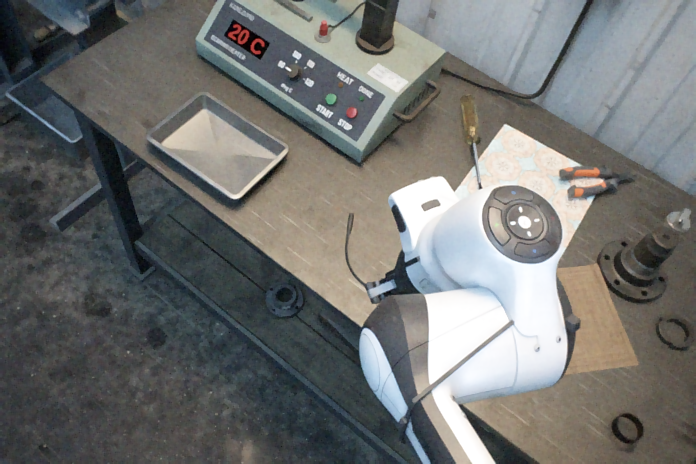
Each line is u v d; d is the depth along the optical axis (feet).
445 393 1.548
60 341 6.202
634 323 3.733
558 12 4.260
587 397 3.452
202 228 6.267
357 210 3.981
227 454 5.780
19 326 6.244
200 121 4.236
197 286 5.918
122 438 5.766
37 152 7.409
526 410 3.379
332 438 5.951
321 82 4.119
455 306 1.684
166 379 6.101
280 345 5.680
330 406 5.449
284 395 6.129
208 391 6.078
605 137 4.667
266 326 5.767
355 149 4.057
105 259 6.737
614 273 3.849
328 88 4.102
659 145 4.425
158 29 4.699
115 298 6.506
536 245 1.607
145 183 7.320
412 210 2.103
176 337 6.342
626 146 4.587
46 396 5.903
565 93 4.641
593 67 4.358
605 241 4.039
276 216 3.897
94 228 6.930
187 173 4.008
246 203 3.928
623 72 4.216
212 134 4.185
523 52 4.590
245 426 5.932
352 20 4.313
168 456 5.721
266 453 5.819
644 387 3.517
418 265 2.021
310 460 5.823
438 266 1.908
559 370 1.706
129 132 4.142
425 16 5.010
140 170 7.391
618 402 3.454
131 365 6.142
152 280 6.658
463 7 4.724
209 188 3.962
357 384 5.553
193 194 3.926
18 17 8.600
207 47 4.404
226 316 5.782
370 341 1.672
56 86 4.297
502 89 4.614
